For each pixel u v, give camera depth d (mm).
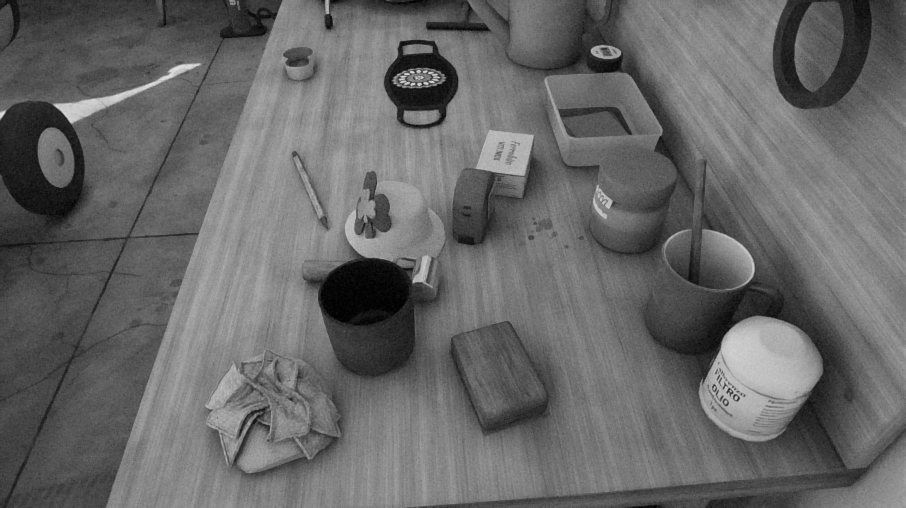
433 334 581
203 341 580
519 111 872
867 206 433
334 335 511
